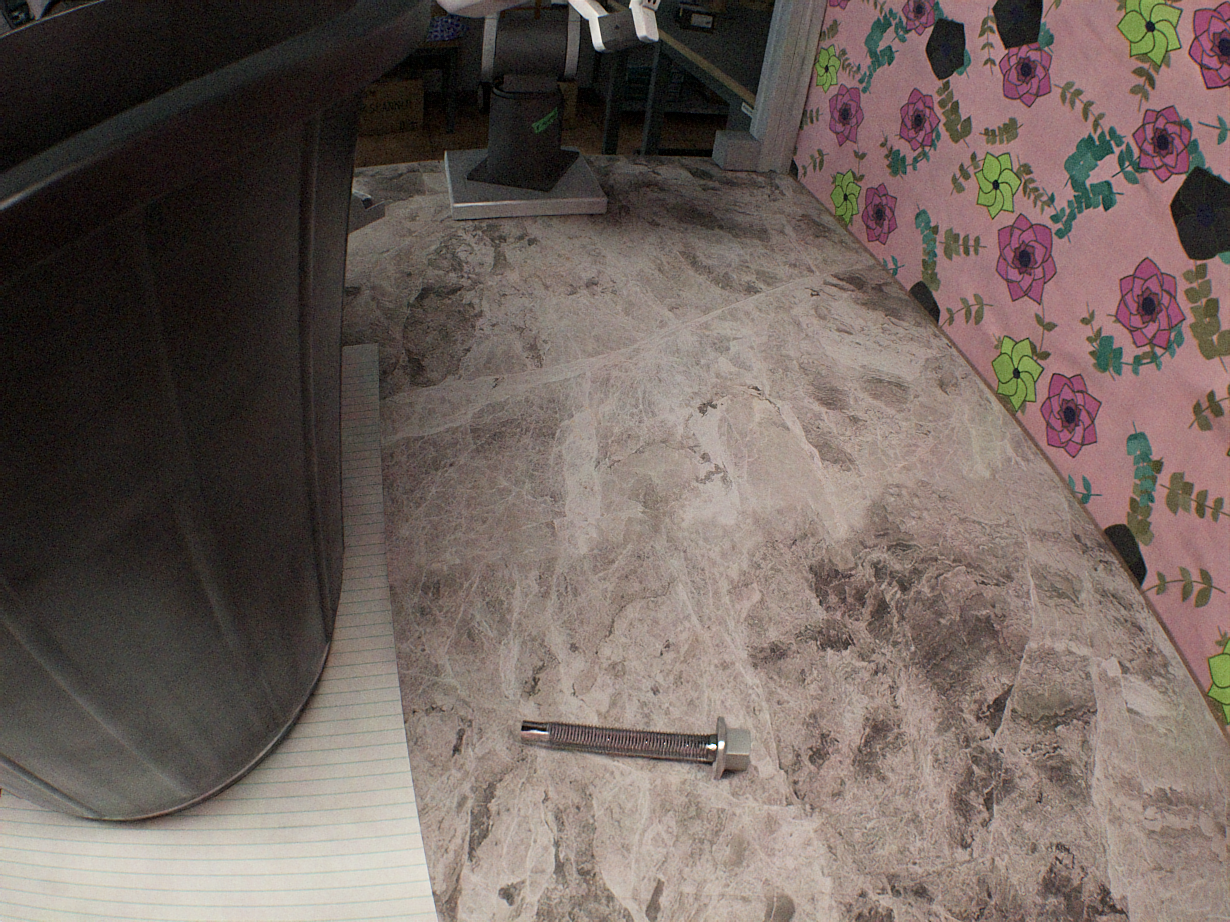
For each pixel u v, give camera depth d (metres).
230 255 0.134
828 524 0.416
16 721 0.140
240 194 0.128
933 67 0.526
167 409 0.134
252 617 0.208
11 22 0.337
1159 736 0.327
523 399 0.459
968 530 0.426
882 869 0.274
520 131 0.611
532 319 0.521
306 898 0.235
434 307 0.520
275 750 0.278
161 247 0.112
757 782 0.301
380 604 0.341
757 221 0.686
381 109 3.003
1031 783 0.306
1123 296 0.395
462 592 0.354
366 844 0.258
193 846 0.238
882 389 0.516
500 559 0.371
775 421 0.474
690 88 3.658
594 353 0.501
